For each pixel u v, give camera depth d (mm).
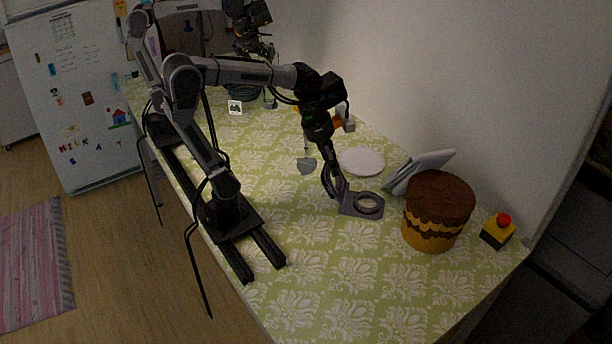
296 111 1410
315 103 845
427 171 942
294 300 819
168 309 1612
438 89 1036
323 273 876
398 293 829
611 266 878
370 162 1183
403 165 938
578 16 619
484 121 937
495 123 909
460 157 1052
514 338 1204
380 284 849
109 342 1458
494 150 940
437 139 1107
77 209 2082
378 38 1164
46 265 1743
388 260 903
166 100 740
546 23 688
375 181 1129
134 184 2263
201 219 956
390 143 1280
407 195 892
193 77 664
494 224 915
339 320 779
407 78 1124
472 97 944
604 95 615
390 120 1259
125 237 1932
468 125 988
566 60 680
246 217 964
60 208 2071
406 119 1192
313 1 1370
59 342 1424
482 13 821
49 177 2304
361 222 1001
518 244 927
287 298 823
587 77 650
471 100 950
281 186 1110
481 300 802
